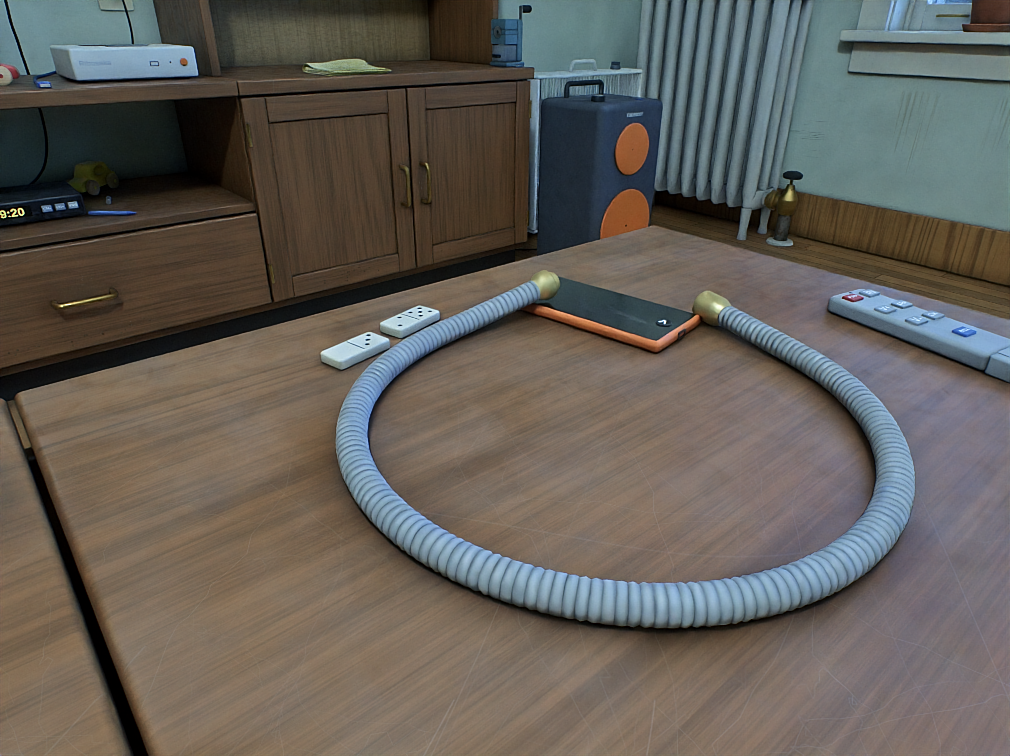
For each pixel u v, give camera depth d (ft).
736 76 7.114
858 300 1.828
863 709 0.796
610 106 5.684
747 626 0.904
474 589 0.935
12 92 3.638
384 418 1.368
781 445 1.291
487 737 0.761
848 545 0.961
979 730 0.773
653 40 7.724
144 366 1.564
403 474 1.200
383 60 6.441
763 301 1.956
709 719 0.783
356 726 0.772
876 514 1.022
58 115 5.014
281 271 5.001
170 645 0.870
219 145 4.940
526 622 0.907
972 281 6.469
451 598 0.944
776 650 0.869
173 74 4.360
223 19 5.449
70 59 4.001
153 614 0.915
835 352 1.657
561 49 7.818
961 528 1.082
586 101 5.848
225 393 1.454
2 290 3.934
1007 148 6.074
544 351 1.650
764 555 1.024
